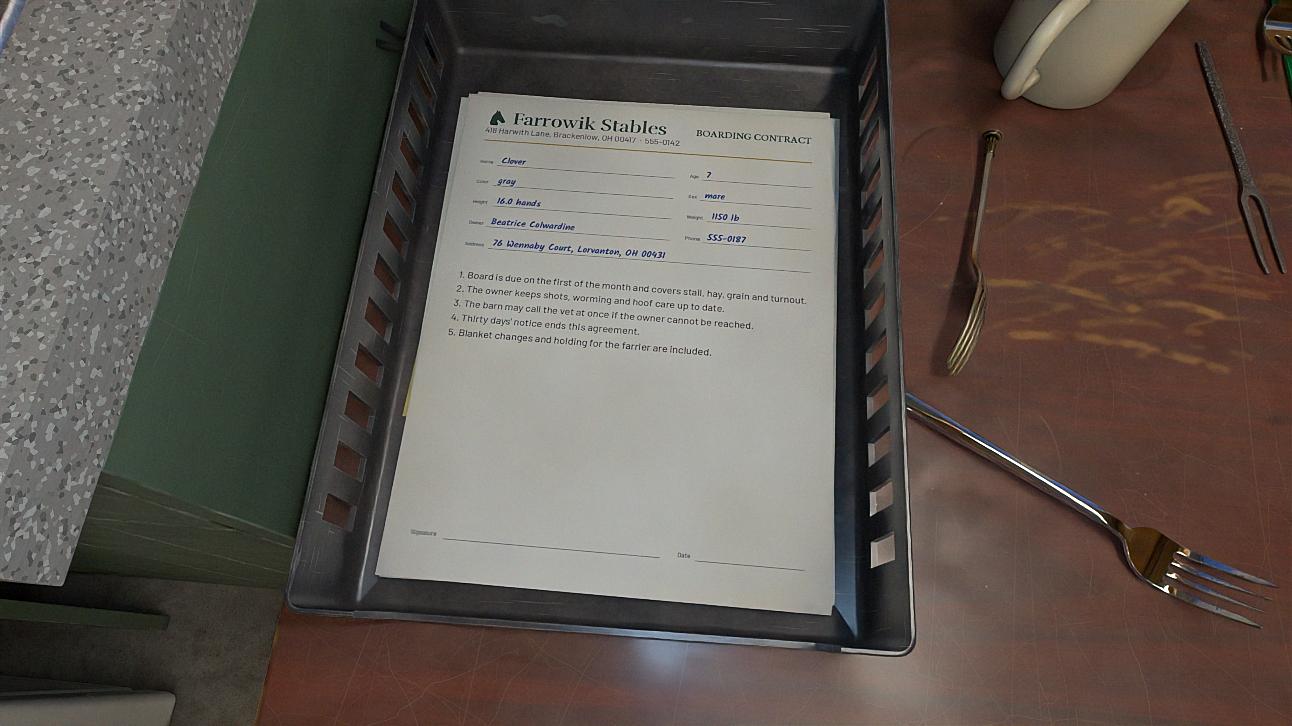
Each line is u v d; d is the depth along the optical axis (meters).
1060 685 0.372
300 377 0.433
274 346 0.403
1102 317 0.436
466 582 0.380
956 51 0.499
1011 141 0.476
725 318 0.426
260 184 0.377
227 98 0.345
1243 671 0.373
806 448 0.401
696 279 0.434
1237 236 0.453
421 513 0.391
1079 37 0.430
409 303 0.435
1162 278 0.444
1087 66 0.445
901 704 0.369
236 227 0.360
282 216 0.400
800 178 0.456
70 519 0.274
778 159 0.461
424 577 0.380
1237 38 0.502
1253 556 0.392
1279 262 0.445
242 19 0.352
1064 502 0.392
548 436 0.404
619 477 0.397
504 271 0.437
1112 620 0.382
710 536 0.386
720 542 0.385
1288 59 0.491
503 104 0.475
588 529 0.388
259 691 1.070
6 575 0.249
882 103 0.416
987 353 0.429
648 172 0.458
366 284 0.383
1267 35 0.493
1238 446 0.411
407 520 0.390
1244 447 0.410
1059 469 0.407
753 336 0.423
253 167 0.370
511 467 0.399
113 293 0.286
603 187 0.455
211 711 1.062
